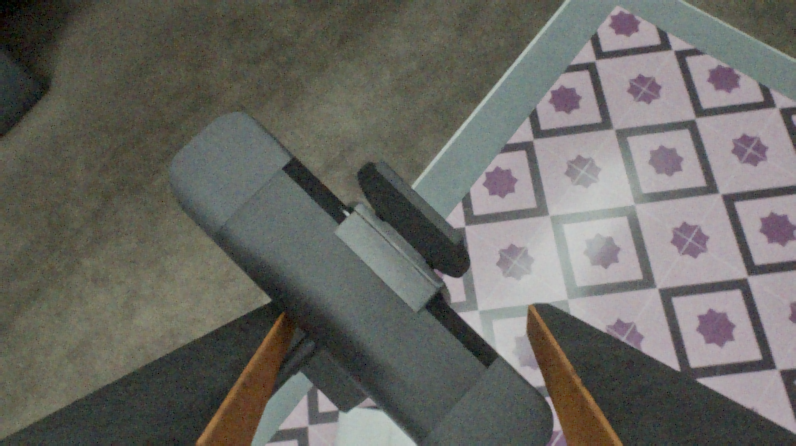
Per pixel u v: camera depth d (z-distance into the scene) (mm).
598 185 434
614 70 466
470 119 463
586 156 443
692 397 84
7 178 1360
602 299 405
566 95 461
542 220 428
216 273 1247
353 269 106
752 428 75
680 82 459
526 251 421
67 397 1179
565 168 440
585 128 451
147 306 1233
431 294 104
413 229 88
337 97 1375
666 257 412
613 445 73
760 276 404
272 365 109
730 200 423
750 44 466
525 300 409
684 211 423
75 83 1438
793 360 384
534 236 424
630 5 487
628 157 440
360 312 104
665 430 75
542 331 113
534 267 416
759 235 413
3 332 1234
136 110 1400
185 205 111
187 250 1269
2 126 1378
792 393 377
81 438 72
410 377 103
